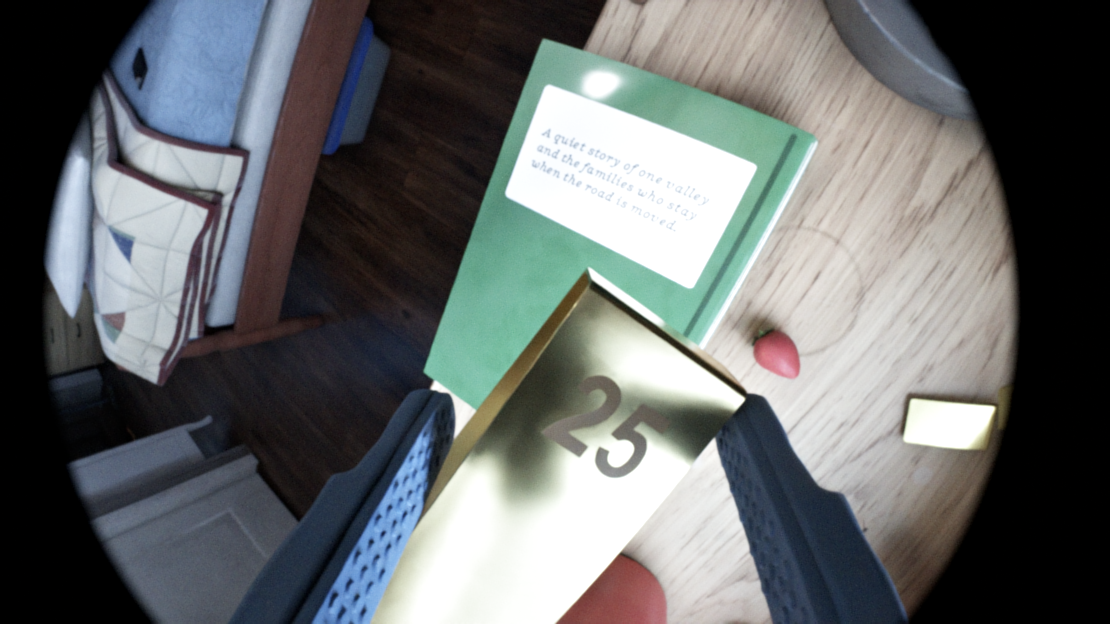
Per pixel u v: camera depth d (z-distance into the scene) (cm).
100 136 77.9
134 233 81.0
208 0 70.8
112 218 77.7
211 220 89.6
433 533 9.7
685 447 9.5
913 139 19.0
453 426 11.8
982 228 17.9
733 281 21.2
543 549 9.8
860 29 17.0
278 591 6.0
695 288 22.1
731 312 24.5
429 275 126.0
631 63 24.8
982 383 18.8
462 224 117.9
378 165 128.7
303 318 145.1
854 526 6.3
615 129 22.6
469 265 28.3
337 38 97.3
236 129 96.0
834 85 20.3
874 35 16.2
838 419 22.6
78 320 265.4
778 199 19.7
